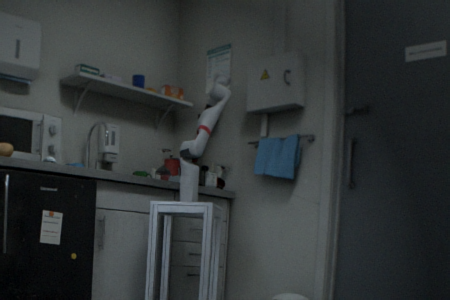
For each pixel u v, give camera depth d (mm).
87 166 3079
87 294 2559
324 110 2596
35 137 2481
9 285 2305
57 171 2378
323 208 2636
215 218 2709
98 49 3117
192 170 2573
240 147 3091
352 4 2485
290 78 2650
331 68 2541
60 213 2414
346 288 2628
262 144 2850
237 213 3131
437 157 2202
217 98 2704
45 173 2441
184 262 2980
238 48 3059
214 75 2947
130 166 3370
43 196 2352
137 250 2764
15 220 2284
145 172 3143
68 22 2969
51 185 2369
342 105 2566
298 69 2631
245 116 3047
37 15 2845
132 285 2772
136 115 3350
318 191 2668
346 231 2617
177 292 2974
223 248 3164
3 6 2716
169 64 3466
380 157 2439
